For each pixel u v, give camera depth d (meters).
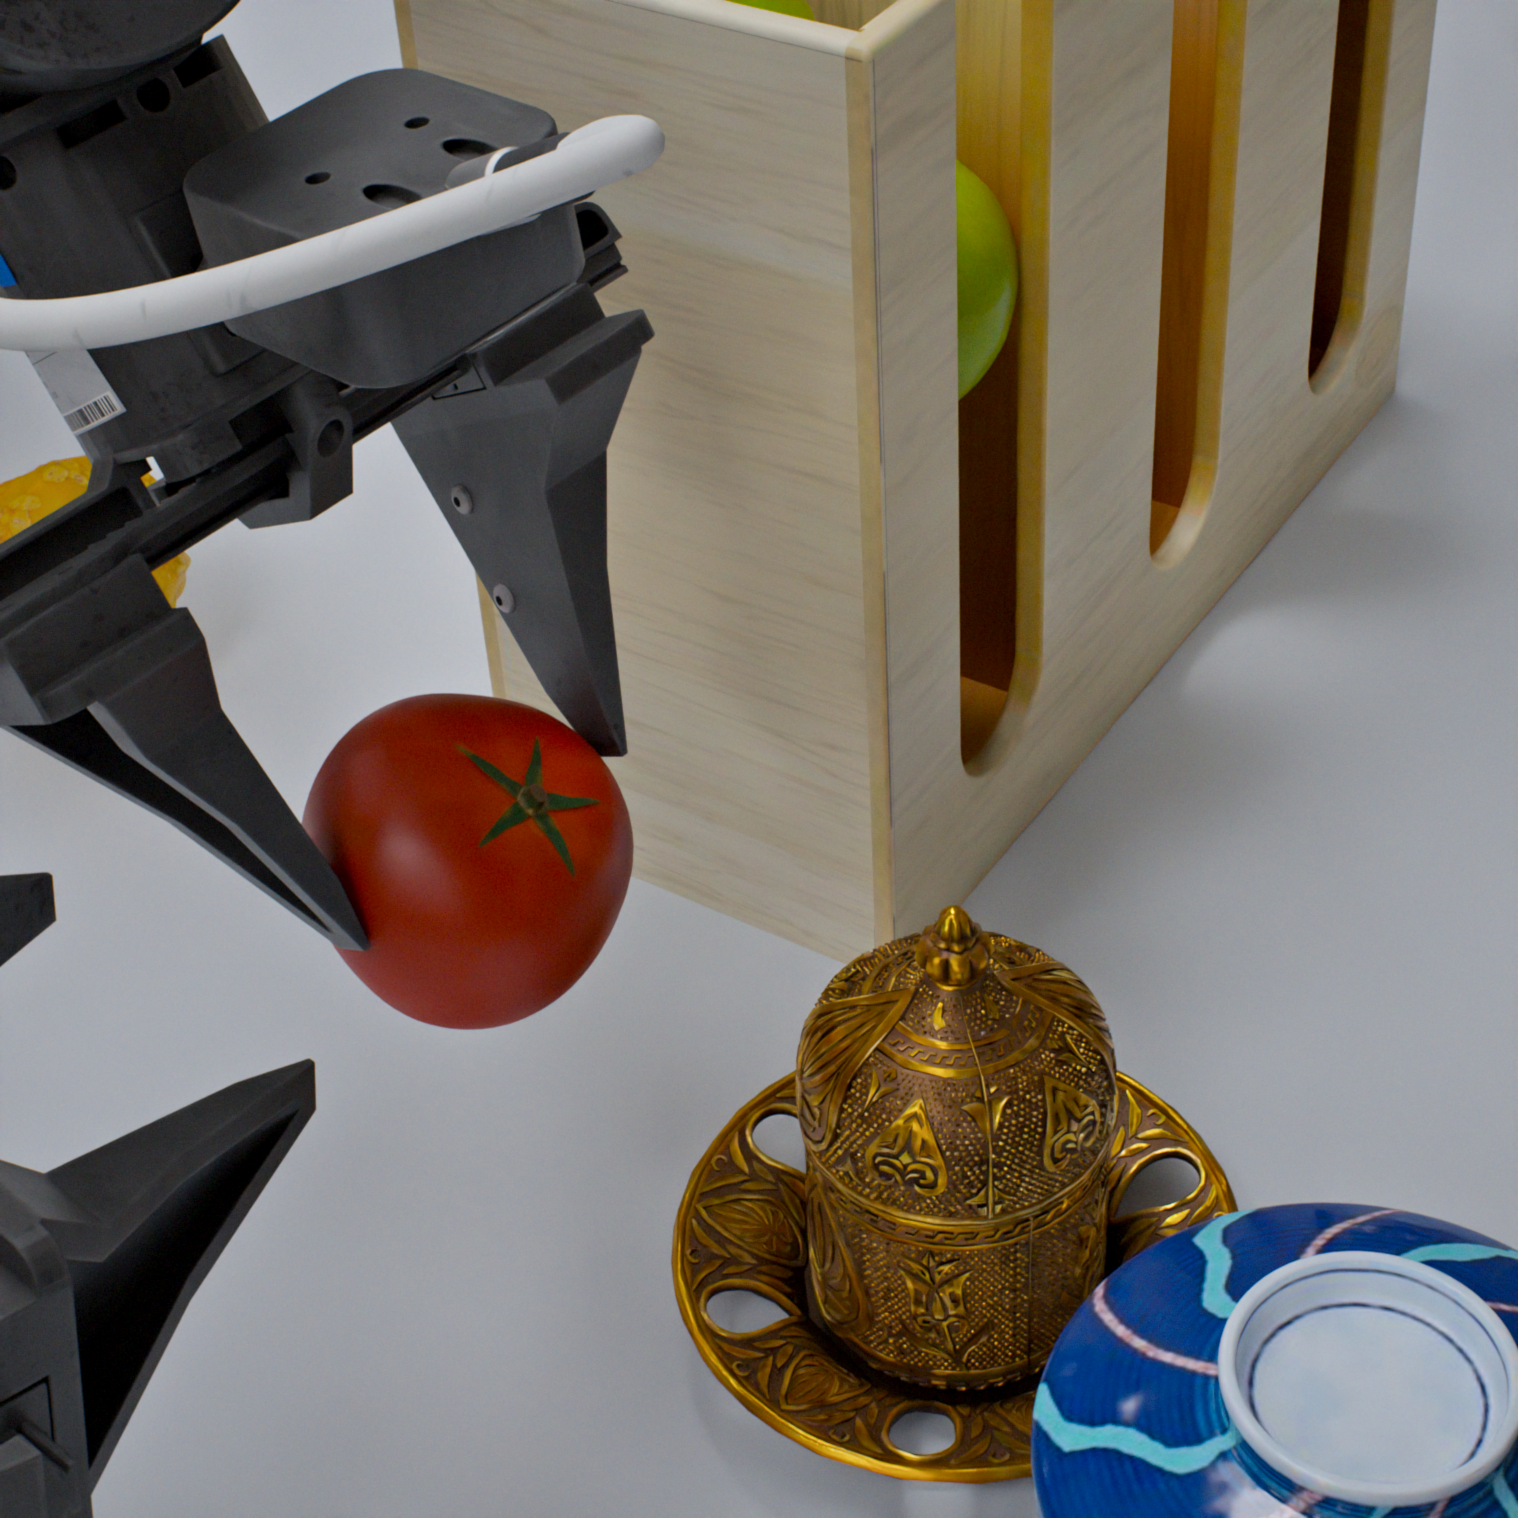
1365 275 0.828
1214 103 0.704
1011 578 0.731
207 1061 0.679
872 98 0.538
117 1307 0.436
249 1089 0.446
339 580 0.834
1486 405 0.878
